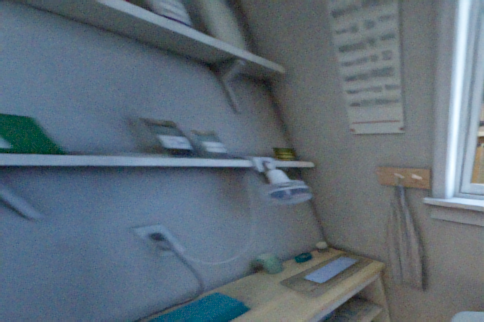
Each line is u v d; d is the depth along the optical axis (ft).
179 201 2.217
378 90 2.052
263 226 3.036
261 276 2.955
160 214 2.123
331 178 3.068
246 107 2.499
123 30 1.606
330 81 2.235
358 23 1.810
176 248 2.283
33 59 1.423
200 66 2.092
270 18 2.140
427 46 1.700
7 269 1.533
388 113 2.137
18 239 1.539
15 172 1.469
